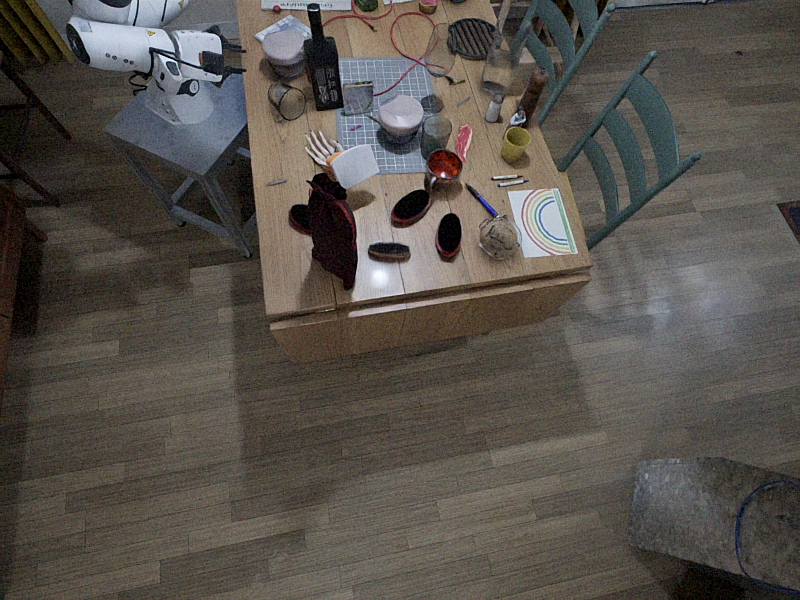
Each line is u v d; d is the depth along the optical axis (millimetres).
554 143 2228
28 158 1994
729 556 1137
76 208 1916
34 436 1570
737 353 1867
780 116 2404
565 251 1120
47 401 1616
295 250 1073
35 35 1979
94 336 1715
